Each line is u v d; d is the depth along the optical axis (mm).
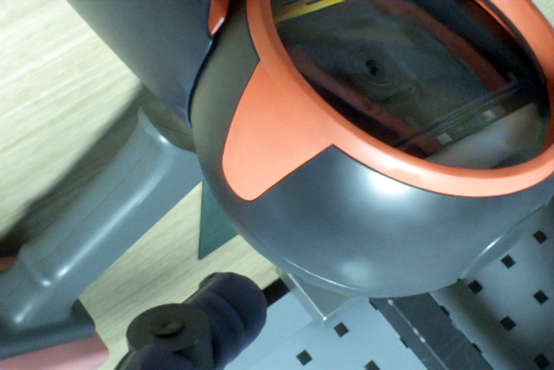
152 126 320
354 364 724
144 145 333
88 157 385
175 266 571
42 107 333
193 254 576
